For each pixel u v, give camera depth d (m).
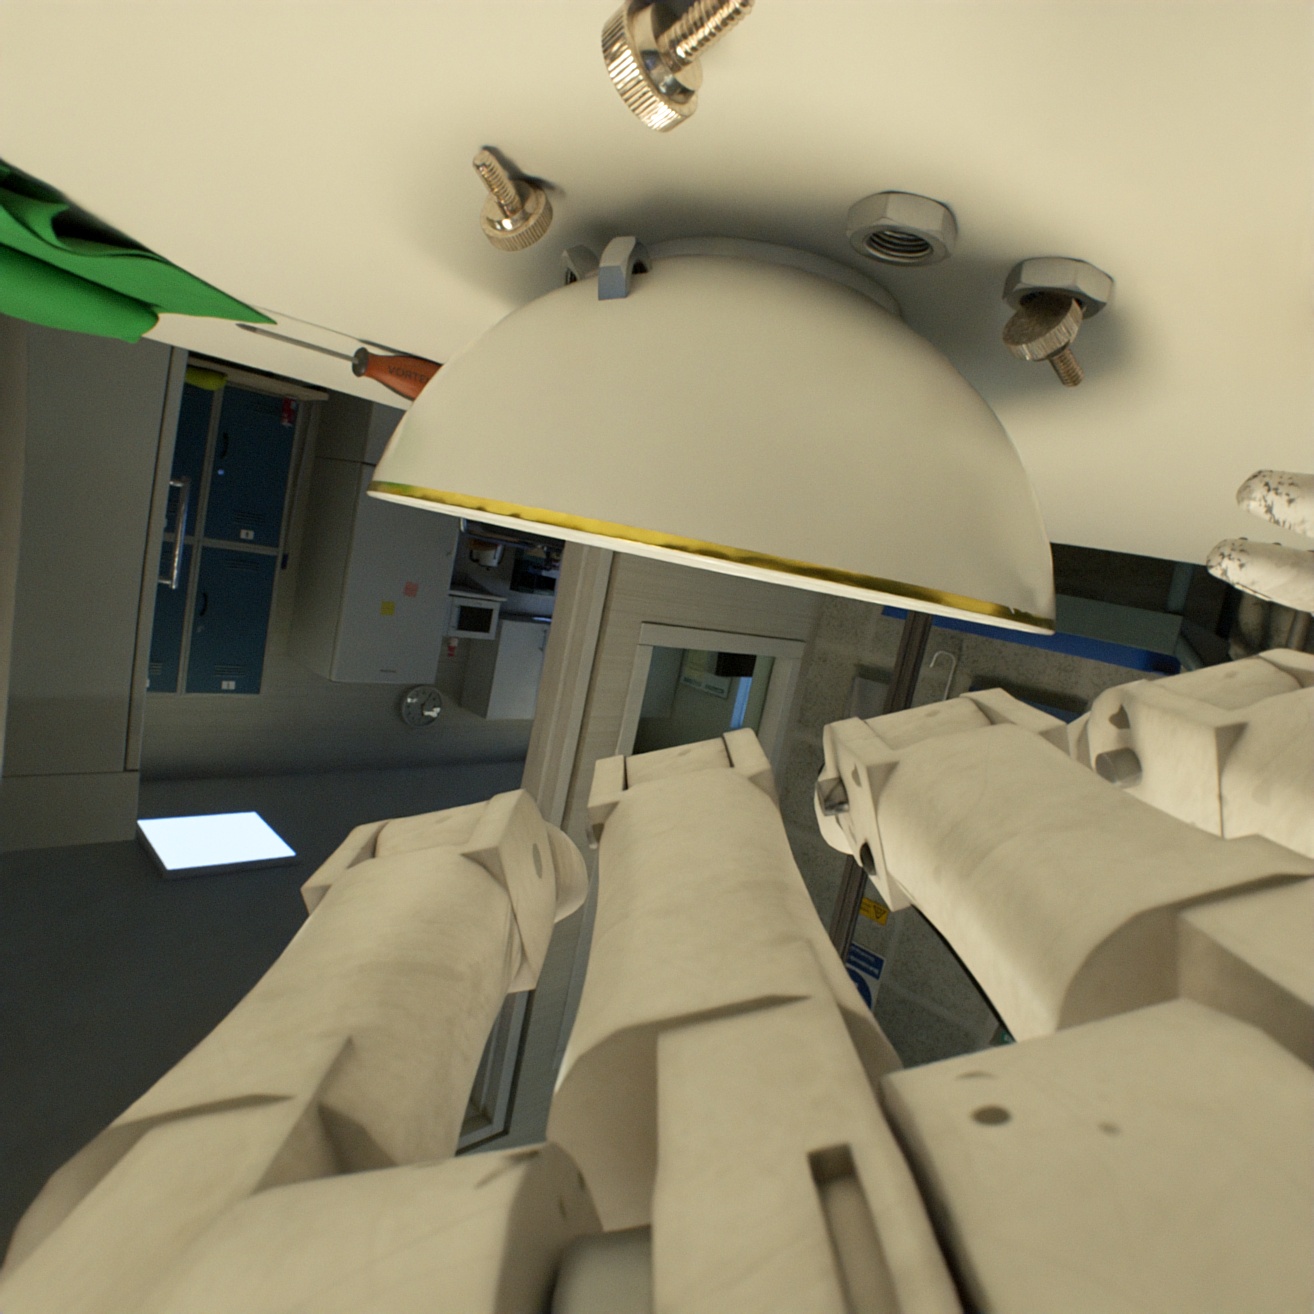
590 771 1.557
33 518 1.767
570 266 0.235
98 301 0.414
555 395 0.180
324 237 0.286
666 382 0.175
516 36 0.146
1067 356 0.204
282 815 4.180
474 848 0.054
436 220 0.251
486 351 0.203
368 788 4.840
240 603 3.887
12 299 0.405
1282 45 0.125
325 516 4.303
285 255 0.317
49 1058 2.177
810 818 2.027
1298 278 0.179
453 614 4.893
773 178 0.183
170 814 3.882
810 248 0.219
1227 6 0.119
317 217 0.266
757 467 0.168
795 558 0.167
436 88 0.170
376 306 0.379
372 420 3.984
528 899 0.059
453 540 4.472
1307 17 0.122
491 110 0.175
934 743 0.053
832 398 0.177
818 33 0.130
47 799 1.921
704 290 0.194
